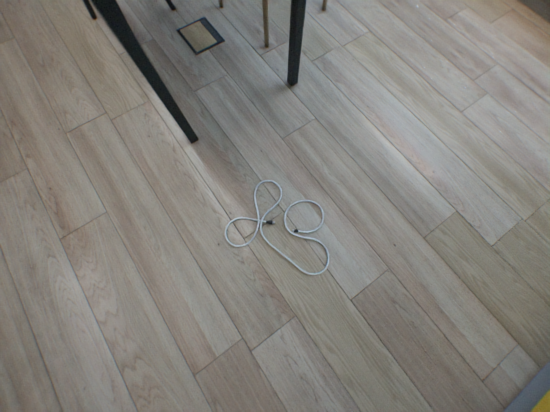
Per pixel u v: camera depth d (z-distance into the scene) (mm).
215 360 734
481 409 705
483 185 919
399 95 1041
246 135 972
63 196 885
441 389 718
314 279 808
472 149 965
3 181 899
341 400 707
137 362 730
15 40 1108
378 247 843
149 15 1166
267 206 883
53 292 786
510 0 1229
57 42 1107
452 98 1040
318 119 999
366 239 851
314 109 1014
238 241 843
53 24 1140
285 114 1004
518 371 735
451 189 912
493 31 1162
